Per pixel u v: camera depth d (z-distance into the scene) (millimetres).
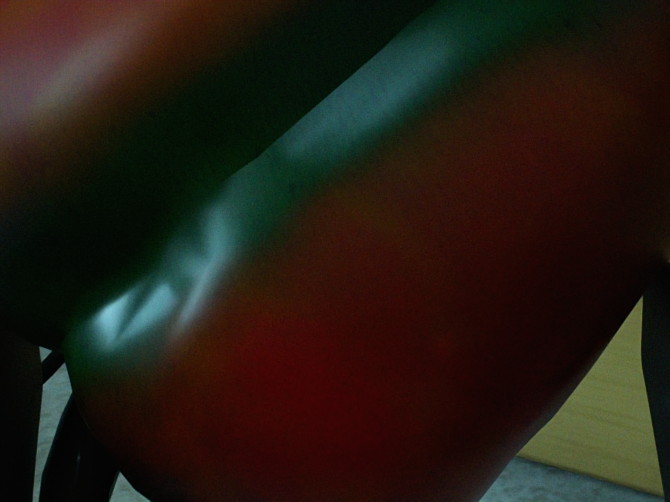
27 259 101
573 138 96
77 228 98
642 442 313
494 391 99
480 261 95
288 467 97
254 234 94
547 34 97
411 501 102
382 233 94
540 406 105
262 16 93
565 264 99
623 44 97
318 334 94
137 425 97
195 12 93
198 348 94
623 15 98
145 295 98
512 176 95
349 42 97
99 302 102
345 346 94
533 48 96
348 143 95
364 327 94
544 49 96
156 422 96
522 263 97
